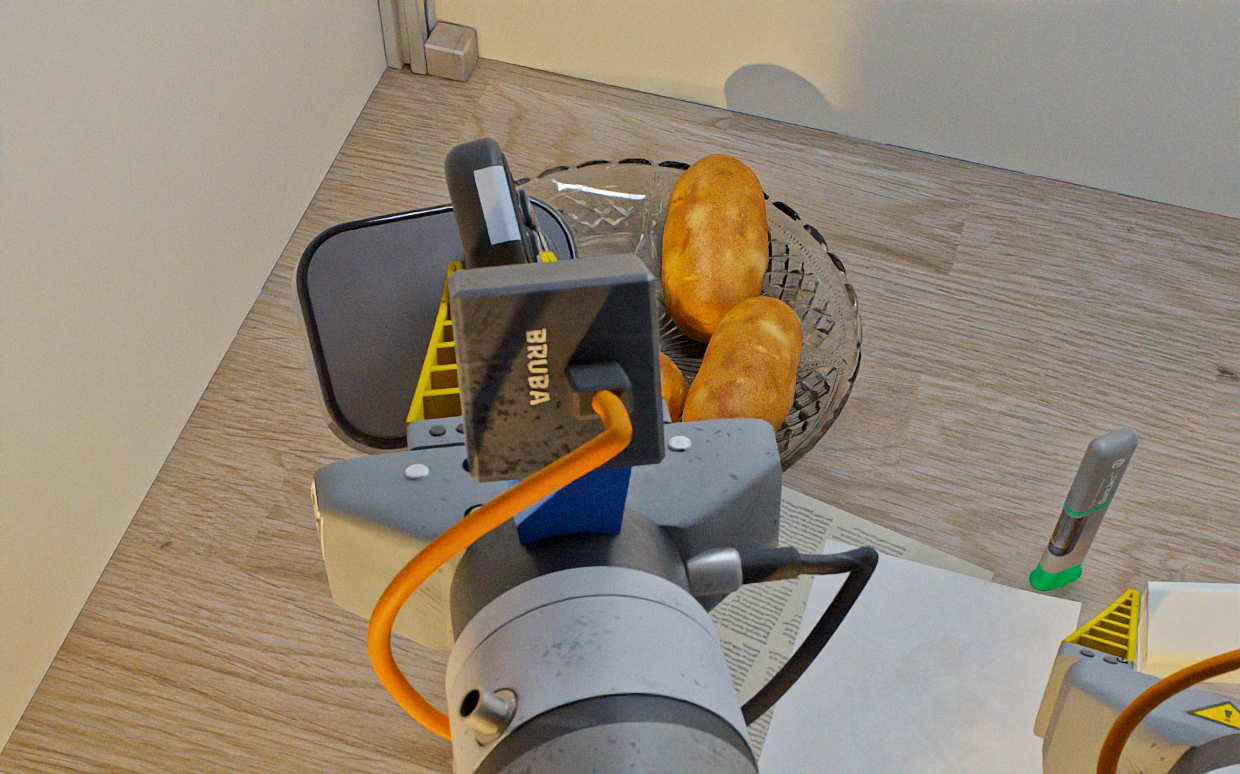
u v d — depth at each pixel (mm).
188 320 984
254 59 978
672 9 1105
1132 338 1052
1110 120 1072
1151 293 1072
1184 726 450
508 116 1161
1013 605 946
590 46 1153
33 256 802
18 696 902
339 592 419
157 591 955
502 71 1185
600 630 342
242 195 1011
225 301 1027
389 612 332
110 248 872
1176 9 991
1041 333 1054
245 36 959
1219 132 1054
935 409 1022
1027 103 1080
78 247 840
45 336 832
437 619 403
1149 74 1034
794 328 980
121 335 908
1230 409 1021
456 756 350
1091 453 845
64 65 784
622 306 342
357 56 1130
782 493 987
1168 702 464
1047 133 1095
